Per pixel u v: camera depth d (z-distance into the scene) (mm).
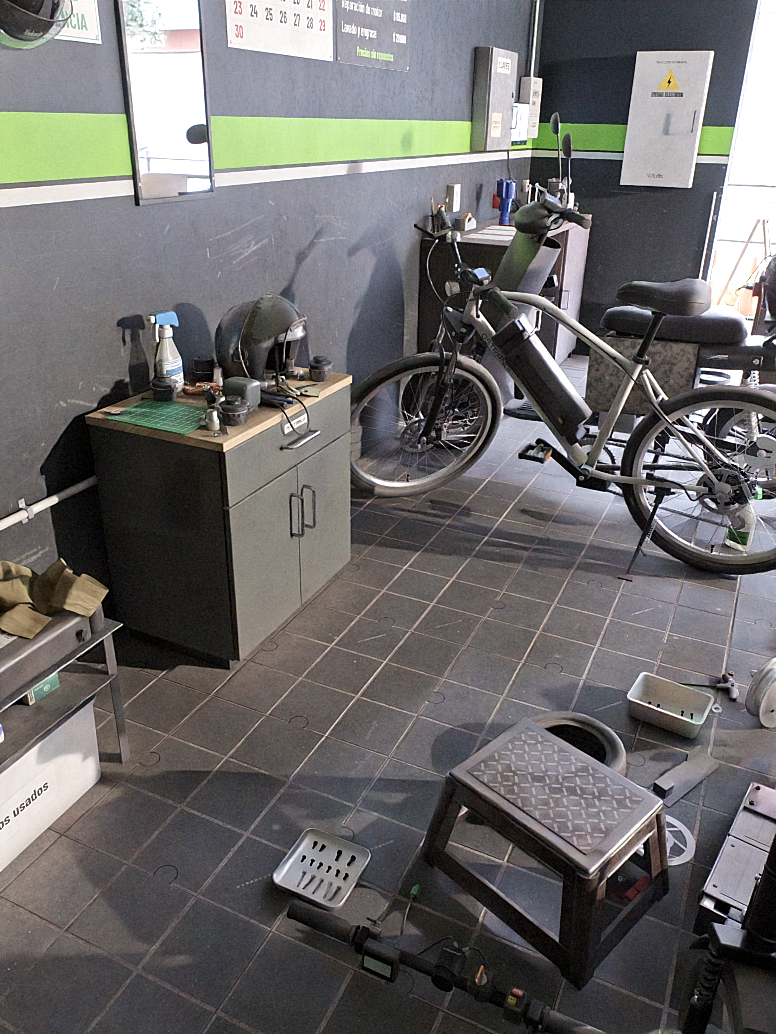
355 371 3366
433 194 3718
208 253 2362
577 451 2738
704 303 2271
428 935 1484
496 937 1484
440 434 2968
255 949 1453
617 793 1494
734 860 1520
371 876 1597
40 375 1901
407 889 1572
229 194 2395
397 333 3668
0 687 1457
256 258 2580
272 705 2056
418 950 1457
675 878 1607
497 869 1618
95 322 2022
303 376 2352
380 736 1960
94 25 1837
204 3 2143
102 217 1975
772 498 3126
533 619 2435
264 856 1636
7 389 1826
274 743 1932
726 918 1401
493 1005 1369
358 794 1791
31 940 1460
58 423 1980
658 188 4673
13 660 1476
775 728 2013
